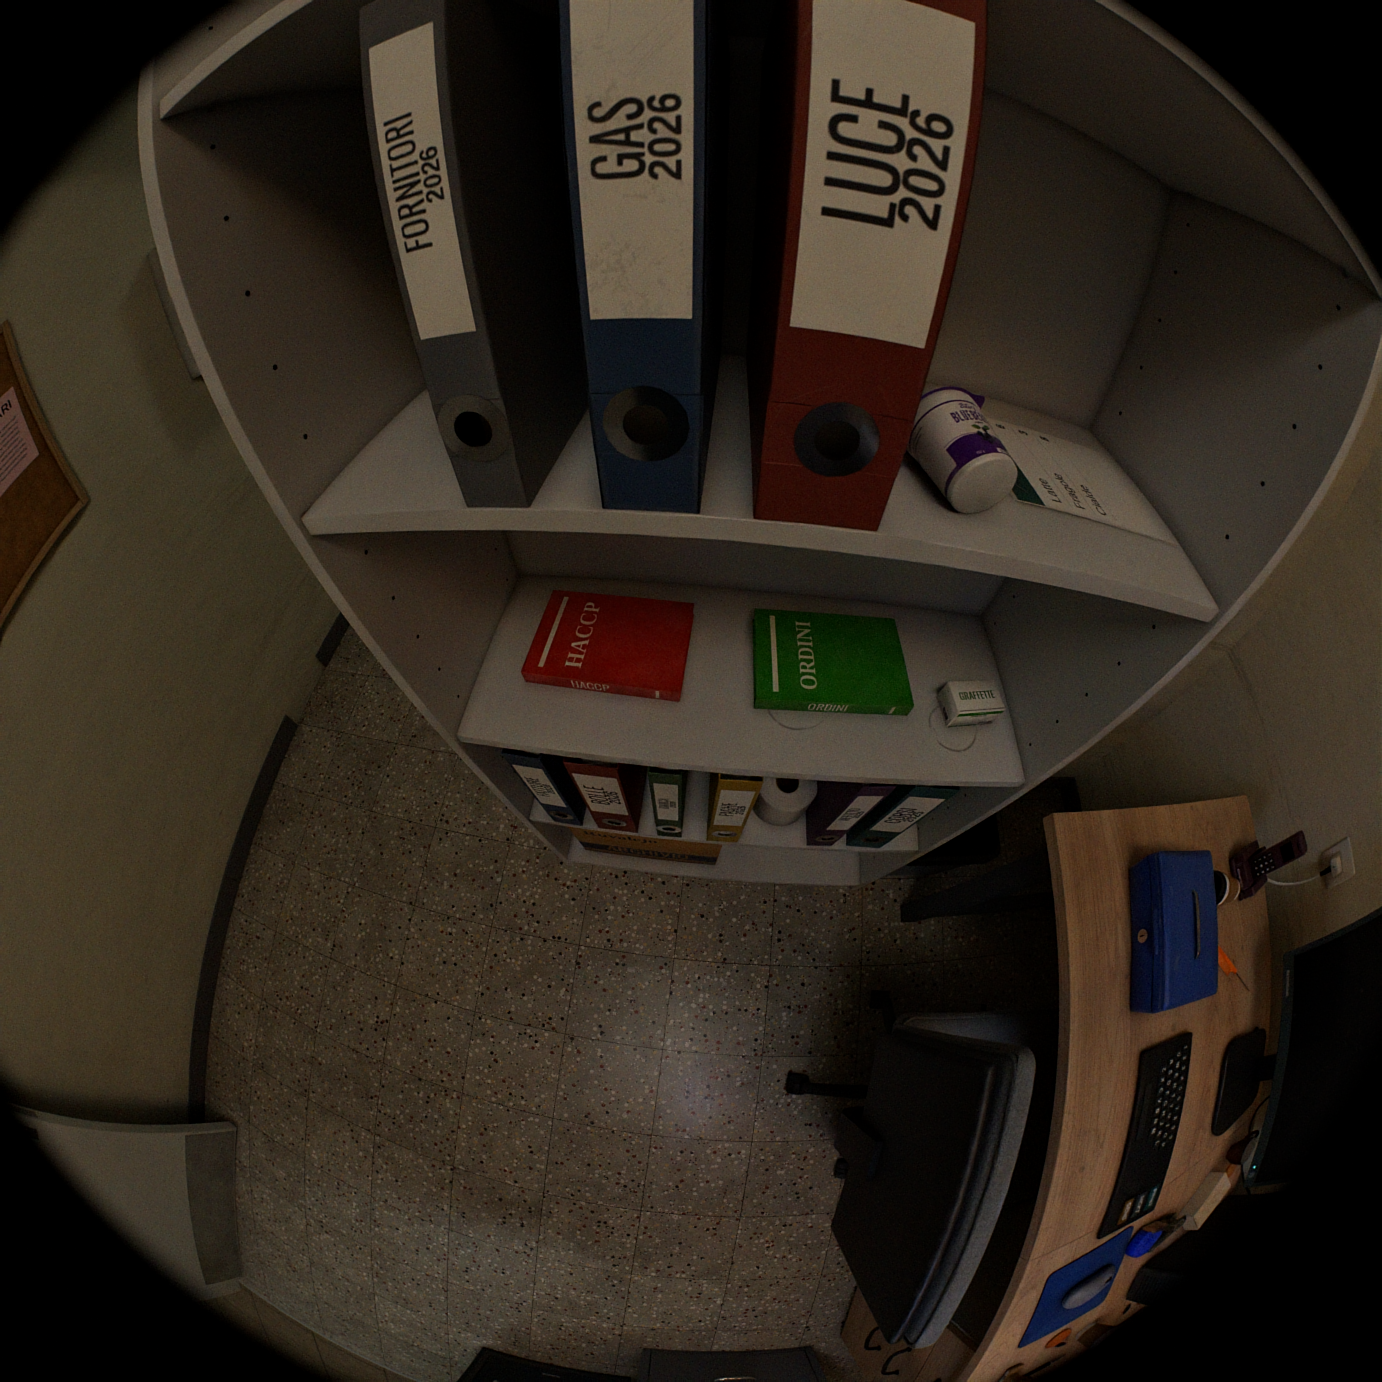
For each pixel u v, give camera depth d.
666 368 0.203
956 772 0.555
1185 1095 0.247
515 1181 0.718
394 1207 0.589
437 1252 0.511
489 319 0.186
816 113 0.096
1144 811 0.562
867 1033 0.970
